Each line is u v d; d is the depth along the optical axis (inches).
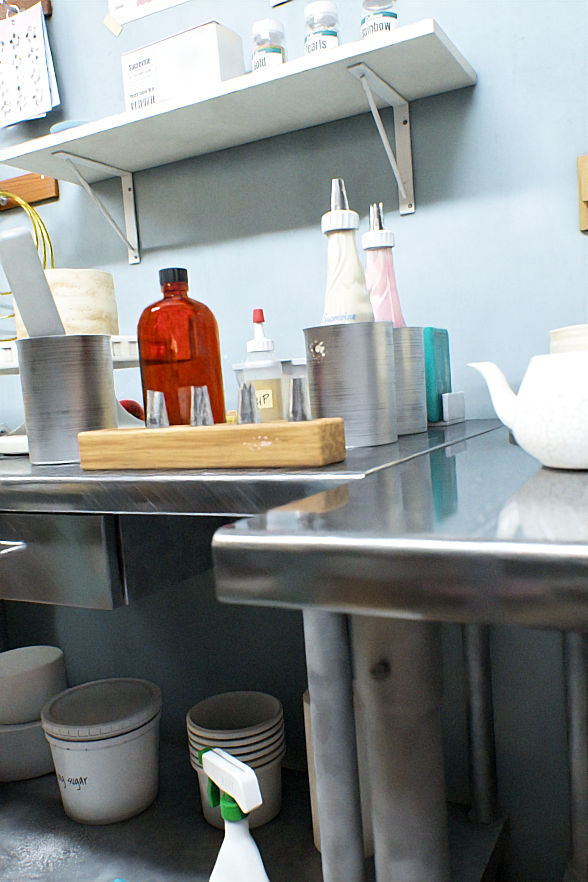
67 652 65.58
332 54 39.36
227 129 48.39
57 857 44.74
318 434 25.05
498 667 47.48
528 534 12.75
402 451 28.63
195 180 53.74
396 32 37.66
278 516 16.29
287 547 14.34
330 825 27.09
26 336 42.98
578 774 39.13
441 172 45.49
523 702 46.99
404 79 42.38
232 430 26.61
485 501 16.29
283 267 51.26
